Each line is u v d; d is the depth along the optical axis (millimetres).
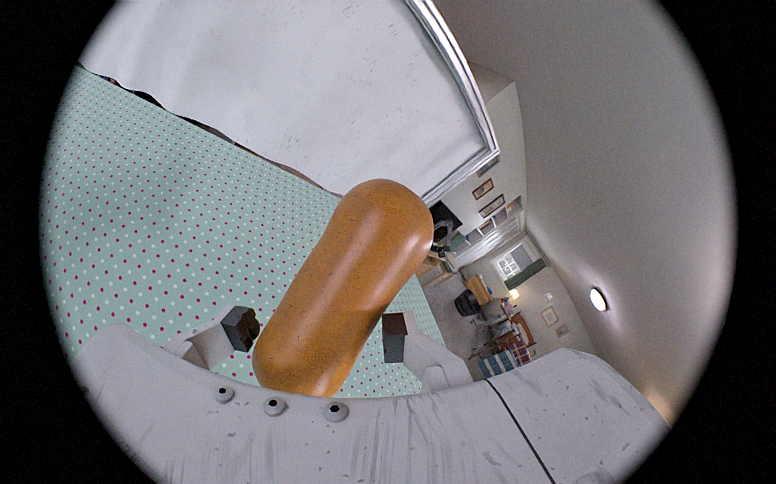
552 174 1662
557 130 1119
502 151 1839
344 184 701
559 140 1179
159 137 220
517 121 1545
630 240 783
